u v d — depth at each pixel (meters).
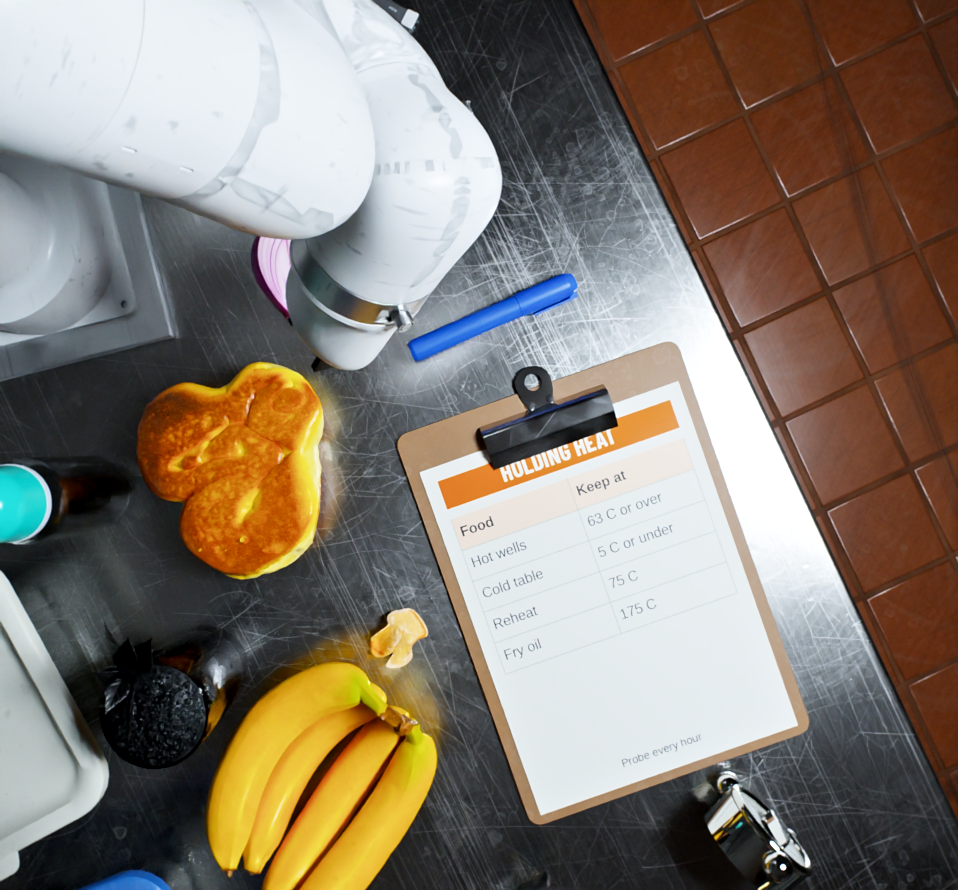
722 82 1.658
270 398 0.722
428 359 0.768
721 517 0.765
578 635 0.767
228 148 0.345
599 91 0.764
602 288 0.767
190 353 0.768
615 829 0.775
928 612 1.675
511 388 0.768
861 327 1.665
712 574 0.766
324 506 0.770
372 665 0.772
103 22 0.289
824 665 0.772
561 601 0.767
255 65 0.340
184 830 0.775
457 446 0.766
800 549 0.770
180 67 0.315
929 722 1.678
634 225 0.766
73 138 0.307
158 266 0.766
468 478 0.765
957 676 1.676
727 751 0.770
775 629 0.769
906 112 1.659
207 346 0.768
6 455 0.769
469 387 0.768
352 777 0.738
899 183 1.661
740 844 0.704
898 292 1.664
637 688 0.768
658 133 1.660
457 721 0.773
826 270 1.663
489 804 0.774
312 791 0.774
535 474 0.765
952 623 1.675
